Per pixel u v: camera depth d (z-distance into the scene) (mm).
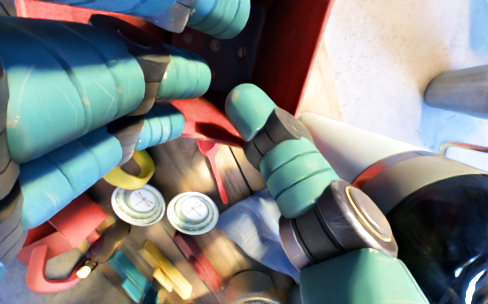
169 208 328
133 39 62
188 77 84
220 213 354
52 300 332
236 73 271
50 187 55
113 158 77
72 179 62
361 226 62
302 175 81
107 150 74
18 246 56
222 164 326
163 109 108
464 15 1017
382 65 1098
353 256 59
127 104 57
